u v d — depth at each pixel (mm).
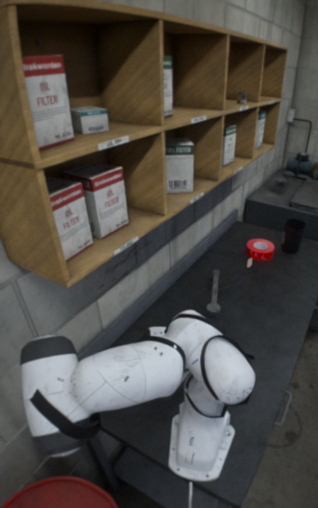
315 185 2254
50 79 479
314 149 2564
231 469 794
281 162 2727
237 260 1630
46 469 1001
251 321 1258
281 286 1459
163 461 804
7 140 456
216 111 947
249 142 1332
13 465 849
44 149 517
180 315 719
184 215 1375
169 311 1288
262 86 1494
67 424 482
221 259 1632
